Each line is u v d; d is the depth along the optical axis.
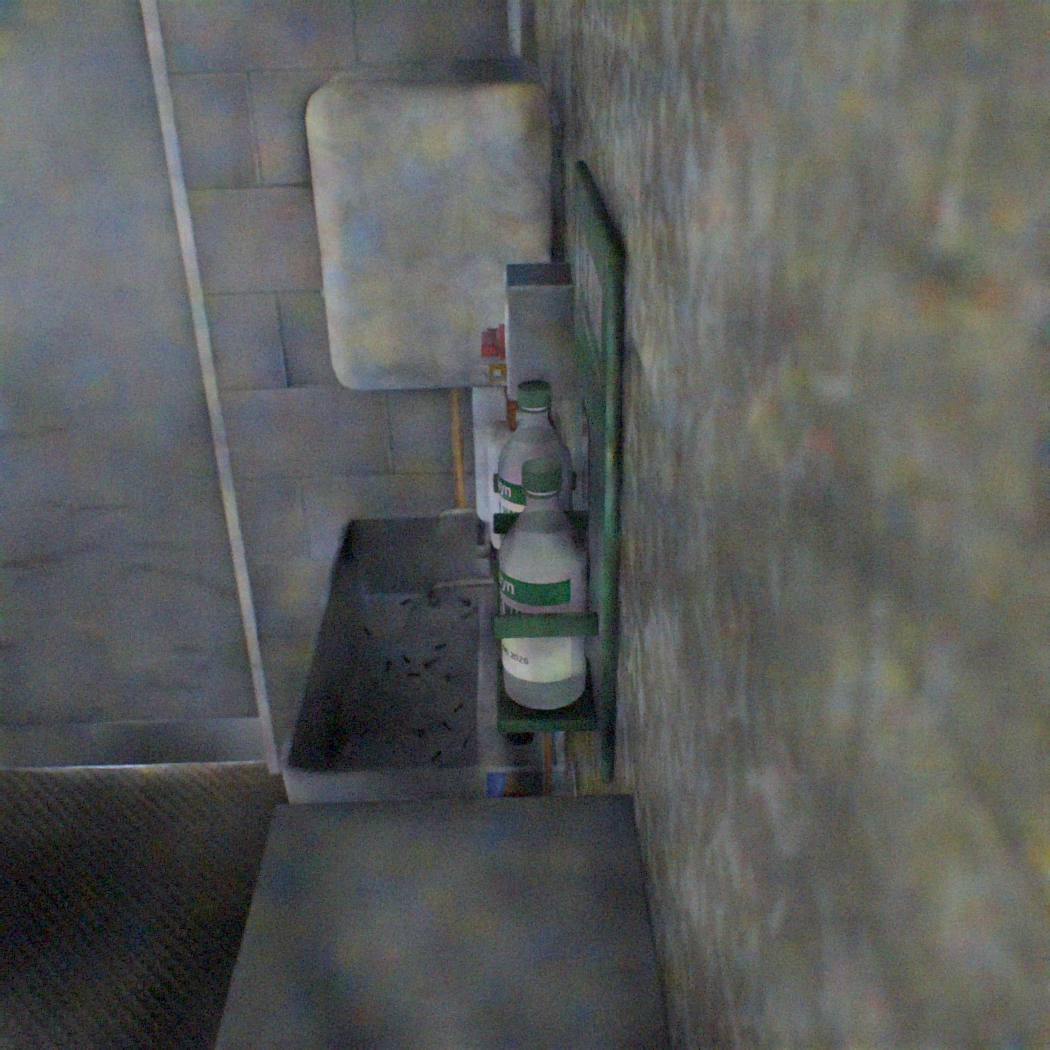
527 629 0.832
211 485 2.697
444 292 1.348
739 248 0.354
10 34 2.221
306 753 1.919
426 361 1.389
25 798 3.004
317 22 2.179
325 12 2.171
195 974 2.467
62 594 2.838
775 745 0.325
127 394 2.584
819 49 0.260
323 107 1.253
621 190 0.695
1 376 2.560
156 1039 2.321
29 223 2.397
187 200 2.335
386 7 2.168
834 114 0.250
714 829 0.432
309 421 2.576
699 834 0.468
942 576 0.195
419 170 1.280
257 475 2.640
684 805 0.508
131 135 2.314
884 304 0.221
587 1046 0.570
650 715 0.626
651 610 0.608
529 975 0.611
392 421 2.578
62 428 2.622
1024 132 0.160
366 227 1.310
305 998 0.601
